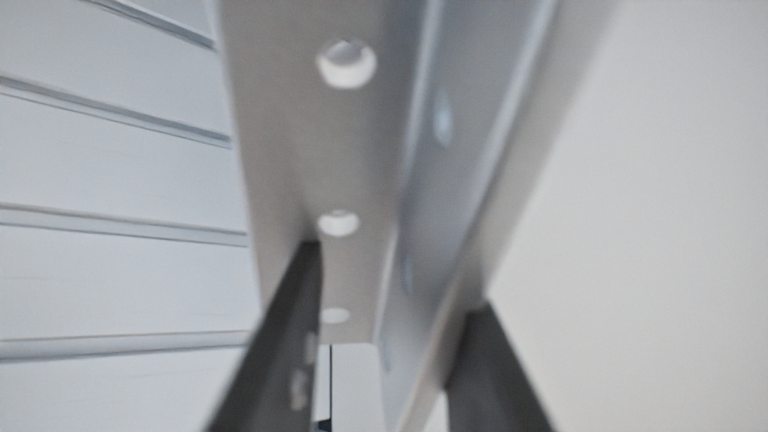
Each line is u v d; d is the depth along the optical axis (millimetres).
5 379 230
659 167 236
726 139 220
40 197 250
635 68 249
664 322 227
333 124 91
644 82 245
